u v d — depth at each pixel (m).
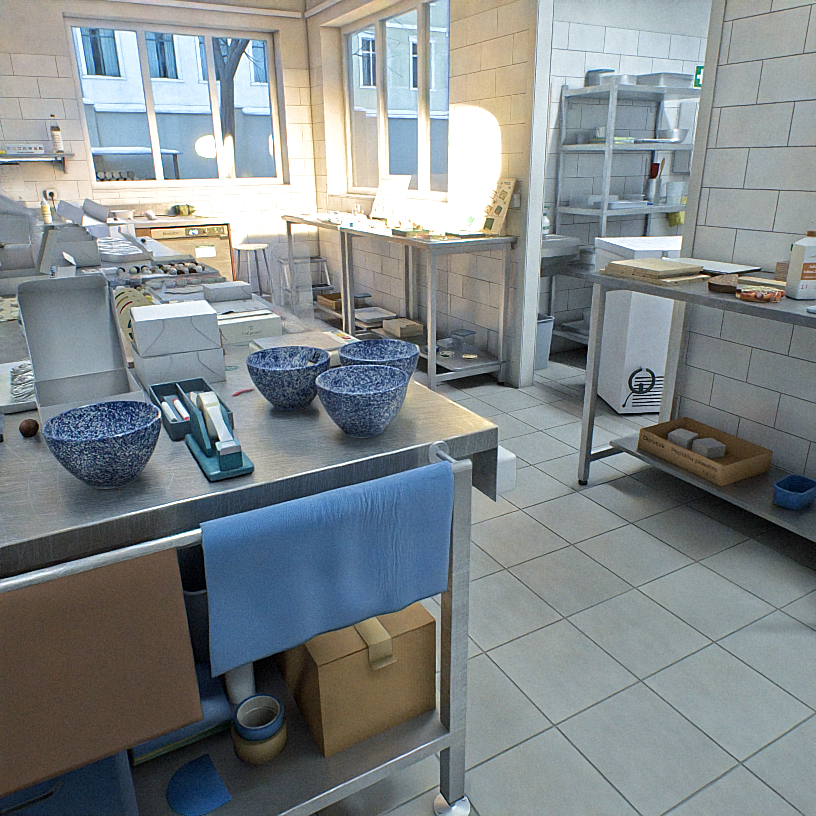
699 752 1.549
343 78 5.774
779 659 1.833
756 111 2.452
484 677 1.783
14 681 0.745
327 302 5.567
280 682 1.449
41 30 4.905
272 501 0.924
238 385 1.305
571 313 4.734
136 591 0.786
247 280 6.222
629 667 1.812
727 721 1.634
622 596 2.107
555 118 4.167
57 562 0.837
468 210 4.017
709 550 2.348
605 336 3.724
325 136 5.878
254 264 6.209
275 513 0.852
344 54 5.685
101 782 1.044
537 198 3.675
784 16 2.303
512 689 1.741
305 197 6.256
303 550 0.879
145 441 0.874
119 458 0.854
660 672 1.793
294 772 1.234
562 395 3.915
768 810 1.409
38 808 1.004
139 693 0.828
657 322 3.417
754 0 2.384
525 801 1.436
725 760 1.528
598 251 3.764
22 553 0.779
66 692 0.780
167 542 0.795
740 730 1.607
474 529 2.500
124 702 0.821
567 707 1.682
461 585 1.203
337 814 1.412
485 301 4.188
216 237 5.331
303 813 1.180
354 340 1.484
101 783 1.045
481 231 3.852
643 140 4.055
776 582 2.166
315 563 0.897
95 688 0.796
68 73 5.062
